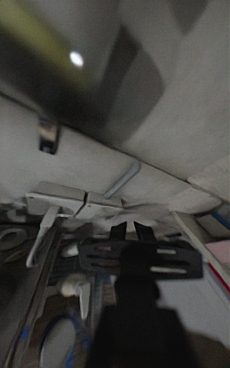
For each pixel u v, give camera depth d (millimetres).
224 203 314
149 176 171
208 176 227
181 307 516
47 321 359
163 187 204
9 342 154
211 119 127
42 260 246
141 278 77
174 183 195
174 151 163
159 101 107
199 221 332
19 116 88
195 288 499
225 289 447
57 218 291
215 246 219
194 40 78
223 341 383
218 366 743
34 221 294
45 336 210
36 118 90
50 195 141
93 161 135
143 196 228
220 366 748
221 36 77
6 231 241
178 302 533
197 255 100
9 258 185
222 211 383
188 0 65
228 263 217
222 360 780
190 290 511
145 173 164
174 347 50
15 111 85
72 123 117
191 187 218
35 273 224
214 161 190
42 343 203
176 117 122
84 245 123
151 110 113
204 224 317
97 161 136
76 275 275
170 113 117
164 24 71
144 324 53
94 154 127
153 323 53
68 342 209
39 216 268
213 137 149
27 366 462
